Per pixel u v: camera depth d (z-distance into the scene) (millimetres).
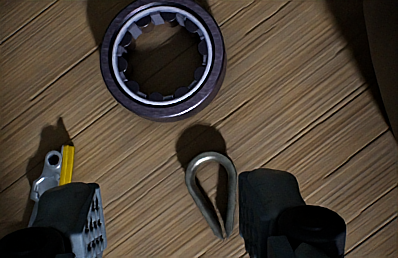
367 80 272
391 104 98
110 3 296
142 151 282
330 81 275
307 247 85
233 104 279
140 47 290
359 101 271
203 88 263
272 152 274
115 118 287
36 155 289
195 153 279
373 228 262
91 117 288
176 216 275
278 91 277
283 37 281
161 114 264
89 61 293
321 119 273
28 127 292
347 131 270
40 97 294
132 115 286
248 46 283
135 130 284
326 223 90
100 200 112
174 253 273
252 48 282
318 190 268
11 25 302
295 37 280
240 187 114
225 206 273
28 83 296
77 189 107
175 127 282
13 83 297
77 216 98
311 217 92
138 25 276
